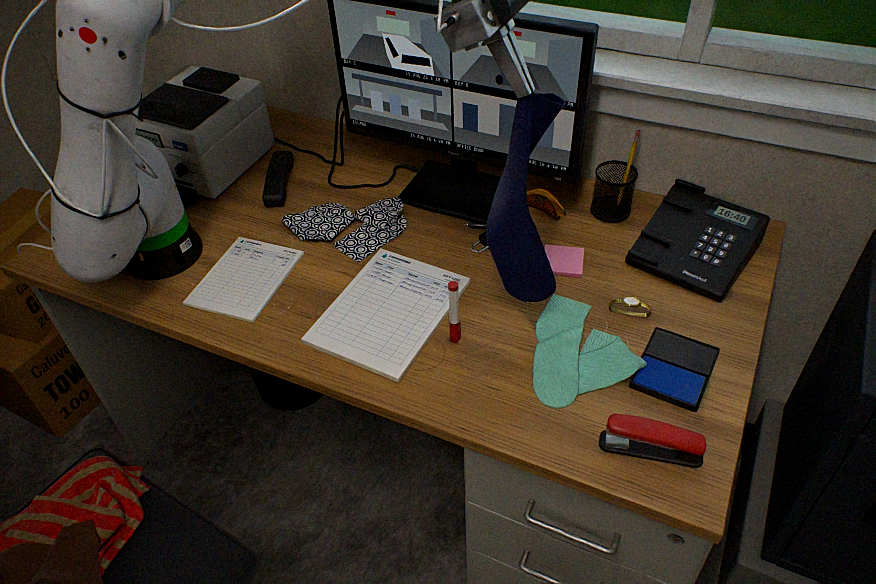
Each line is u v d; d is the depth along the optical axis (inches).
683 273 51.85
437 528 70.75
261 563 69.06
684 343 48.17
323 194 62.10
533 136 40.34
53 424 78.81
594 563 47.74
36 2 78.59
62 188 41.74
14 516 53.19
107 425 81.46
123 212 43.40
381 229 57.88
